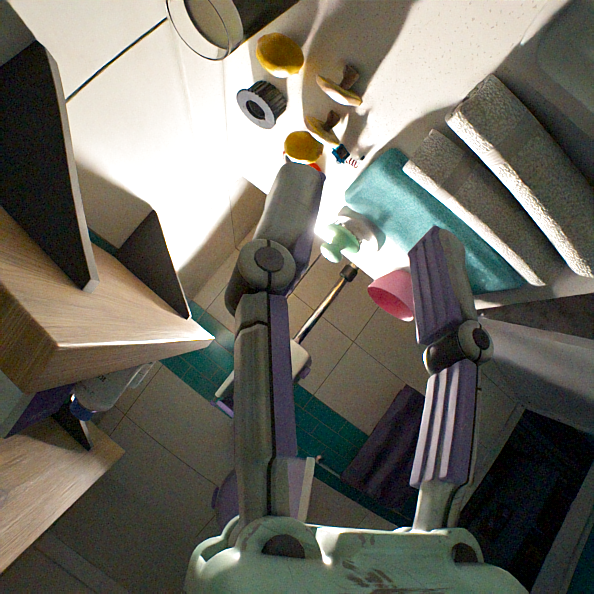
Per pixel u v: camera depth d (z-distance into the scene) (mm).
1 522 298
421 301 96
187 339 374
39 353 99
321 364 1492
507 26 178
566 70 162
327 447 1452
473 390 70
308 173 88
